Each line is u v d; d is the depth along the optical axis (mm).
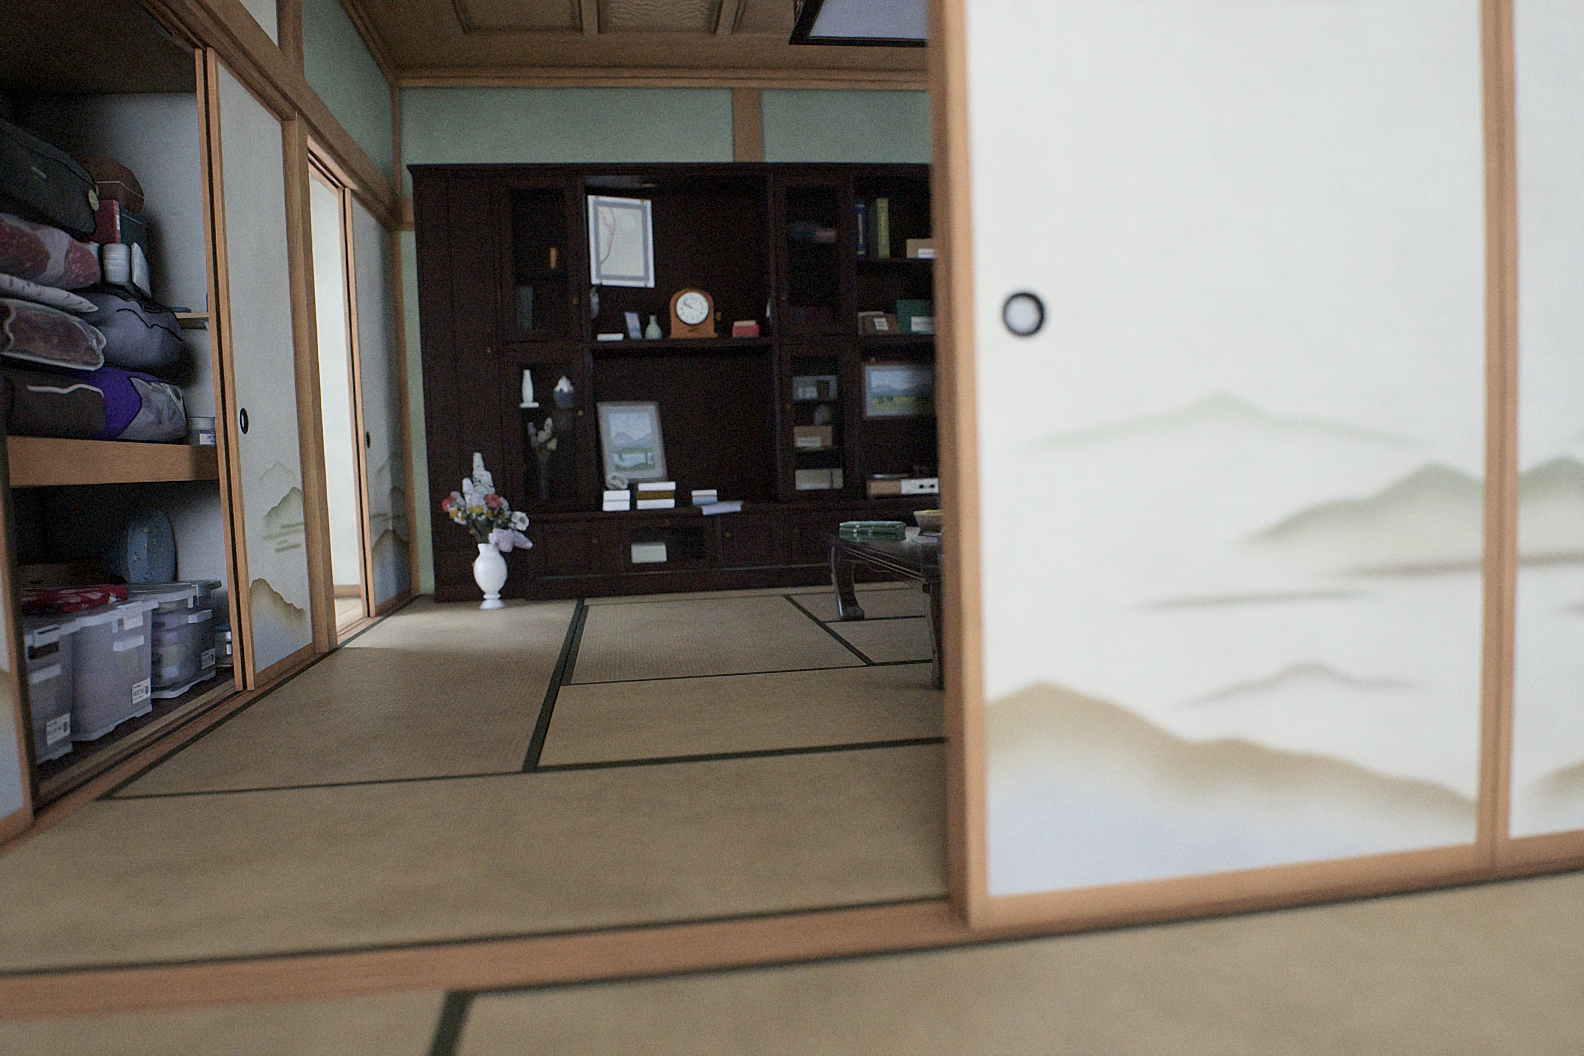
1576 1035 1124
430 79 5693
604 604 5176
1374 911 1467
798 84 5974
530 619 4746
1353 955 1342
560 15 5167
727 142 5962
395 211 5529
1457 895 1502
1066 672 1461
